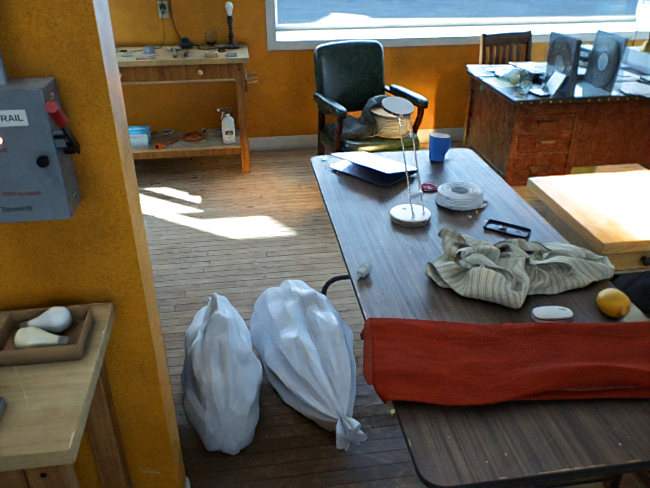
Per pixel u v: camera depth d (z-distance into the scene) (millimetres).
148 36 4408
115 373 1526
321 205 4011
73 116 1212
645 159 3815
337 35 4760
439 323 1527
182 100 4662
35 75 1165
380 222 2145
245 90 4231
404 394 1320
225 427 2070
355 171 2533
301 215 3878
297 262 3354
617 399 1361
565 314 1608
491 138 3917
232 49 4321
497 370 1379
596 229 2041
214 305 2229
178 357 2635
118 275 1396
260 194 4170
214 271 3272
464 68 4869
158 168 4601
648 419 1307
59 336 1244
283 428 2270
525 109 3525
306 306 2382
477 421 1302
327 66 3994
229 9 4230
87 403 1142
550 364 1391
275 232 3671
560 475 1188
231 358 2015
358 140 3789
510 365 1395
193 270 3280
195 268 3298
